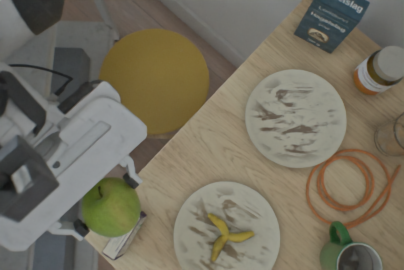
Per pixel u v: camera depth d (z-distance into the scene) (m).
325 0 0.674
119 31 1.617
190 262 0.721
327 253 0.695
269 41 0.817
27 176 0.284
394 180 0.766
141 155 1.522
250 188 0.739
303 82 0.789
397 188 0.763
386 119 0.788
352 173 0.767
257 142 0.759
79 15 1.628
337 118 0.774
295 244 0.741
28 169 0.287
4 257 0.769
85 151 0.429
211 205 0.745
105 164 0.443
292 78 0.789
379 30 0.829
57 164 0.422
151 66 1.114
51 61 0.873
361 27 0.864
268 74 0.803
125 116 0.435
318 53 0.813
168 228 0.744
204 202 0.744
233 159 0.770
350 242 0.658
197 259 0.726
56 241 1.218
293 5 0.987
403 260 0.738
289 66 0.807
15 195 0.280
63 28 1.456
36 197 0.290
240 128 0.781
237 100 0.792
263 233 0.735
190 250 0.728
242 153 0.772
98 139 0.432
